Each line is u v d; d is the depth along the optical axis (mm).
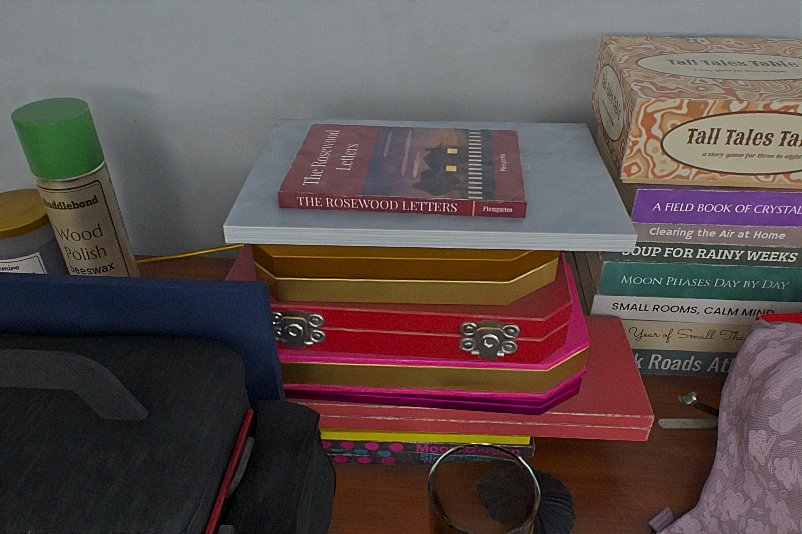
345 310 415
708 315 535
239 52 609
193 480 309
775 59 500
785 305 523
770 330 452
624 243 398
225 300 384
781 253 495
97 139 577
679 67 487
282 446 371
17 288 390
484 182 425
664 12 563
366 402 459
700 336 548
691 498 475
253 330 396
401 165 445
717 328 542
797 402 386
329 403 461
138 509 292
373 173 436
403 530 454
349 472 493
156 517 291
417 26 584
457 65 602
